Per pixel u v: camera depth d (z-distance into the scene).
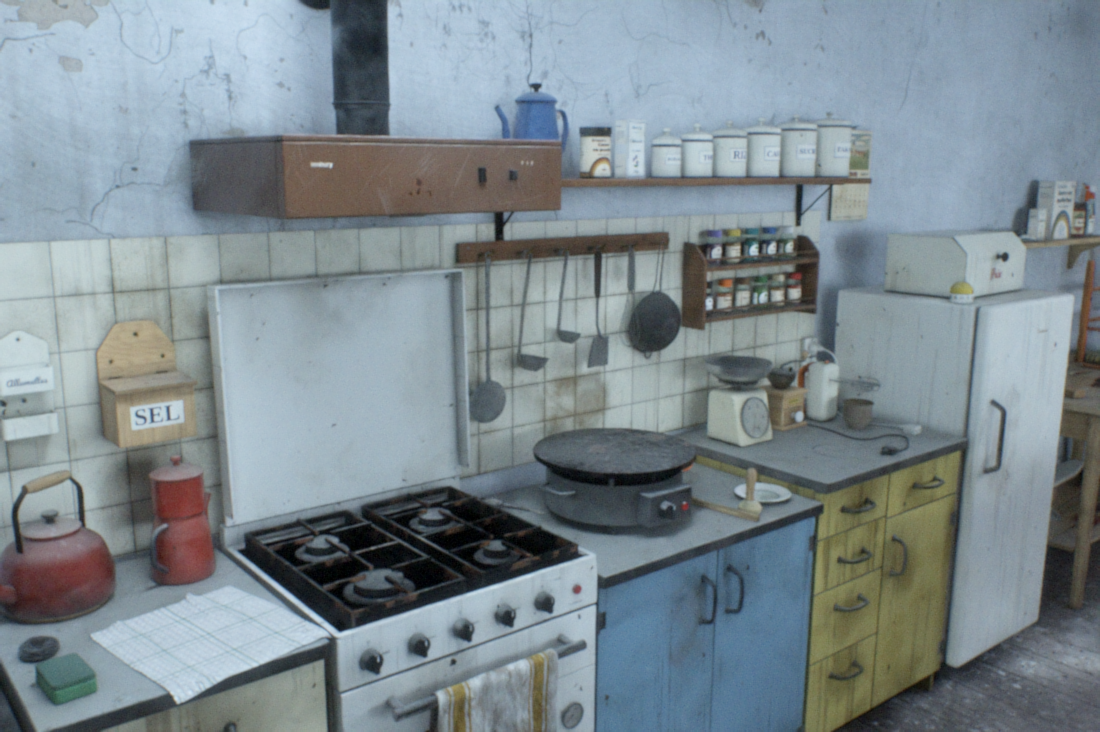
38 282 1.844
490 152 1.890
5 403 1.837
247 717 1.637
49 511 1.794
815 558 2.608
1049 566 4.167
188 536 1.904
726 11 2.871
